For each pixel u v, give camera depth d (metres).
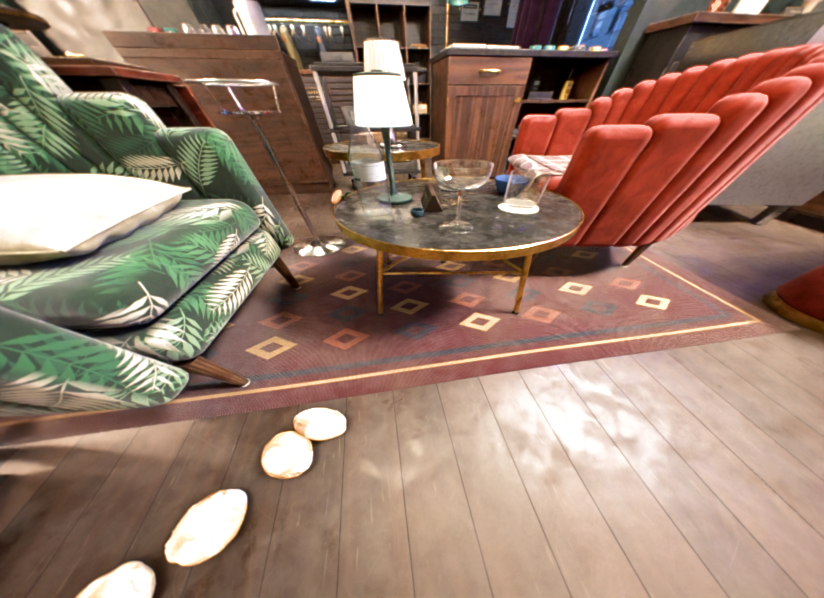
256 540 0.403
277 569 0.378
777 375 0.639
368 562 0.383
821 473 0.471
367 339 0.738
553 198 0.608
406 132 3.909
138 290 0.351
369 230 0.462
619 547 0.395
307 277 1.002
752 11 1.343
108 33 1.134
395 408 0.575
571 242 0.790
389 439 0.523
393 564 0.381
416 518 0.423
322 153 1.816
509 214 0.524
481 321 0.797
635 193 0.640
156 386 0.368
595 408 0.573
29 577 0.373
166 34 1.163
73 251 0.332
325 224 1.447
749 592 0.358
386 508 0.434
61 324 0.330
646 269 1.037
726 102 0.497
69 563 0.384
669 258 1.116
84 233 0.346
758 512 0.427
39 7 1.734
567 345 0.717
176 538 0.366
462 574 0.373
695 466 0.481
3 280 0.319
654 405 0.578
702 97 0.775
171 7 1.778
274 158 0.851
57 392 0.285
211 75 1.299
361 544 0.399
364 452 0.503
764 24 0.910
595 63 1.570
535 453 0.500
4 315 0.240
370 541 0.401
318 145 1.730
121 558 0.388
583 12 3.098
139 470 0.481
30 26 1.247
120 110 0.478
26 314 0.309
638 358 0.684
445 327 0.777
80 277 0.324
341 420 0.504
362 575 0.373
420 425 0.545
